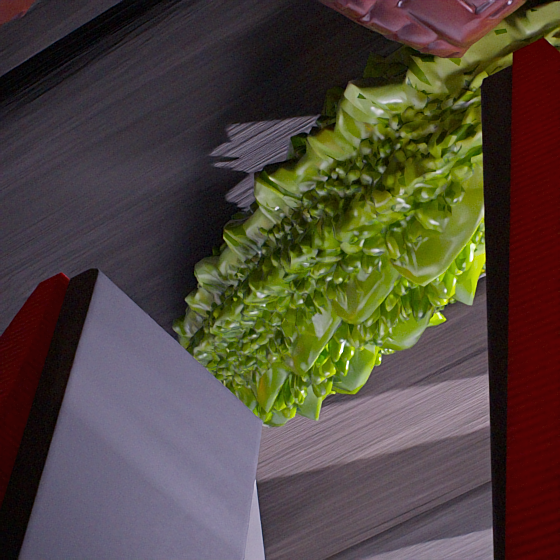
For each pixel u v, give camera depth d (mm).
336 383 261
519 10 190
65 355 62
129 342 67
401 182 202
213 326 260
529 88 54
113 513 61
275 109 262
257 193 231
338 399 390
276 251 237
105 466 61
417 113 200
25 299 292
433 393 409
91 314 65
